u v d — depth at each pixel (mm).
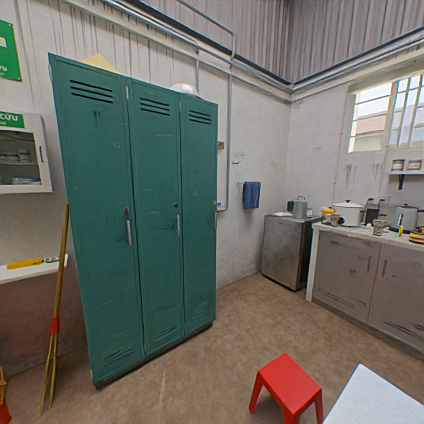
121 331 1122
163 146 1098
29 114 966
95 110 883
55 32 1074
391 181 1721
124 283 1088
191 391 1118
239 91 1913
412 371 1247
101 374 1091
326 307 1835
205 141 1260
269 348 1408
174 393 1107
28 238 1142
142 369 1245
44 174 1036
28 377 1189
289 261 2091
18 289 1152
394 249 1370
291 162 2510
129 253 1078
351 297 1631
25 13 997
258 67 2056
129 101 959
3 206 1060
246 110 2008
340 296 1703
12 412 1011
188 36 1494
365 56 1833
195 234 1330
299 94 2332
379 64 1709
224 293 2081
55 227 1211
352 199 1984
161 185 1128
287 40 2411
